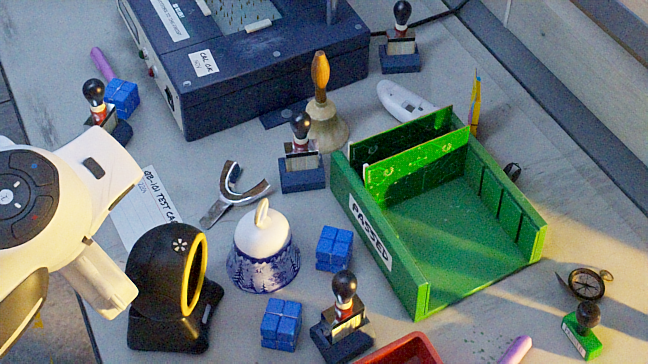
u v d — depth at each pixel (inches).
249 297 42.94
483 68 55.99
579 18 53.10
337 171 46.00
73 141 31.02
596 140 51.47
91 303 31.56
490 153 50.56
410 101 52.18
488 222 46.50
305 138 46.34
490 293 43.69
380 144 46.18
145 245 38.52
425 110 51.91
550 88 54.60
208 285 42.00
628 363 41.40
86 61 54.93
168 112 51.92
